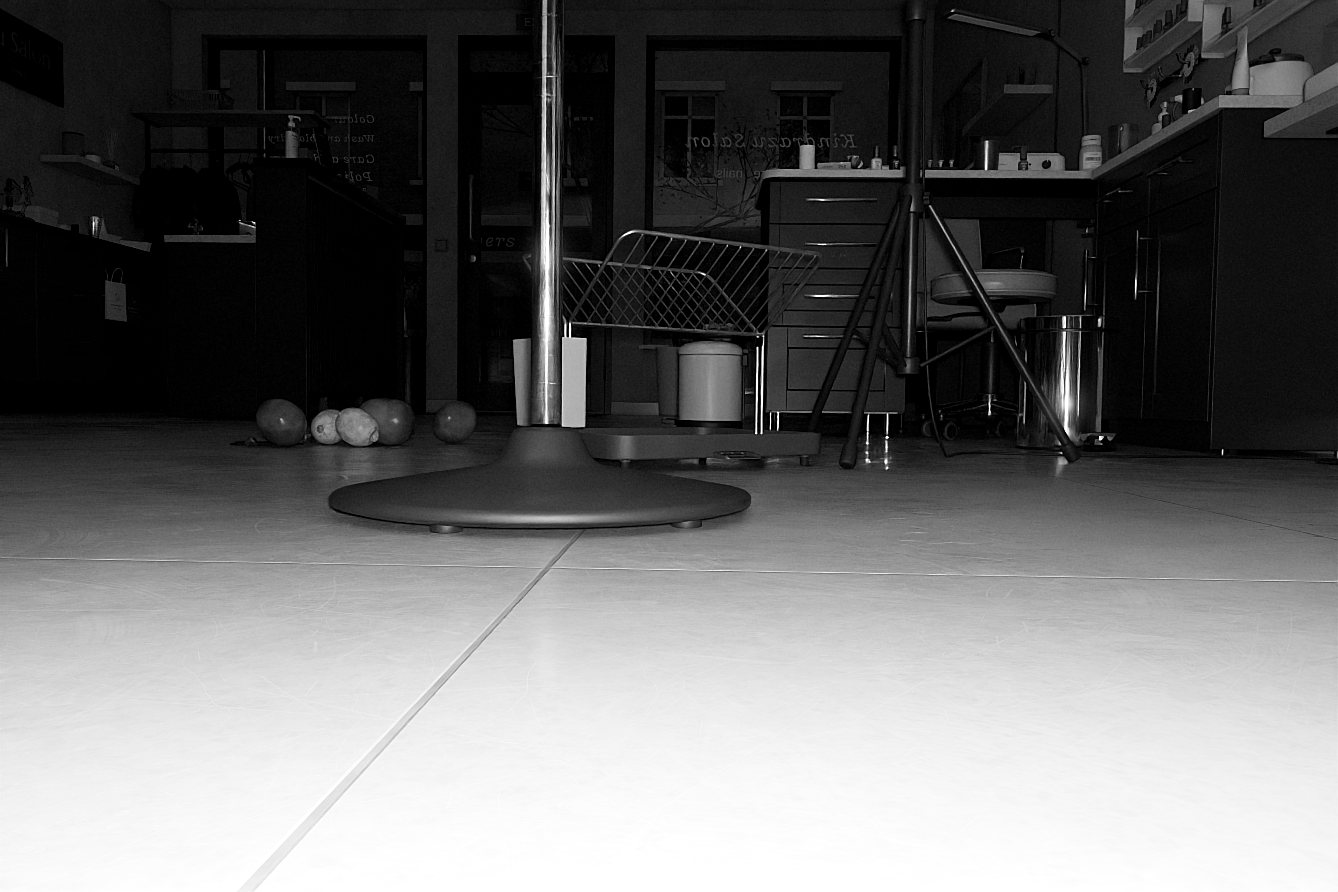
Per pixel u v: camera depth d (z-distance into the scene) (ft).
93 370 17.696
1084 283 9.420
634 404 22.068
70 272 17.017
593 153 21.947
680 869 0.762
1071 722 1.125
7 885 0.724
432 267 22.107
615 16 21.731
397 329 18.634
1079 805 0.893
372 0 21.393
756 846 0.802
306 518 2.887
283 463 5.164
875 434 10.931
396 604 1.714
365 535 2.553
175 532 2.563
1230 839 0.827
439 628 1.541
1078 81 13.067
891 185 9.694
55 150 18.205
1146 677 1.315
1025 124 15.228
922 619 1.649
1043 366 7.687
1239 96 7.174
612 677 1.283
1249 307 7.260
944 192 10.216
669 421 10.085
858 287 9.770
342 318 15.895
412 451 6.430
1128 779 0.956
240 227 14.236
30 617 1.581
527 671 1.306
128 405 19.041
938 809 0.880
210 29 22.017
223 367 14.221
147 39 21.131
